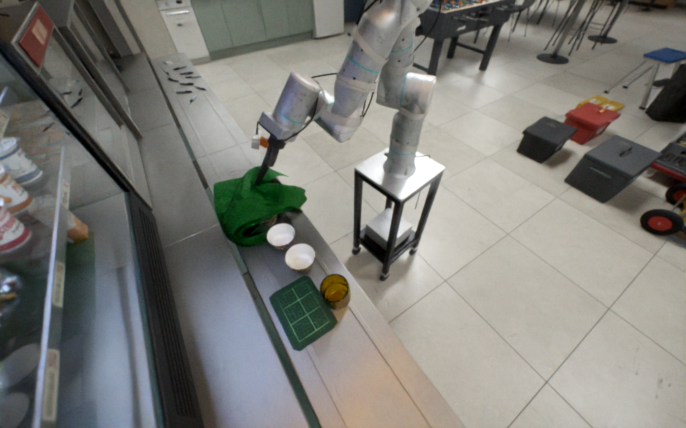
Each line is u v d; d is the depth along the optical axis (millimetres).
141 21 2446
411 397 594
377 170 1251
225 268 763
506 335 1464
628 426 1198
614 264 1742
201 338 637
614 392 1283
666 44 4477
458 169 2413
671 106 2742
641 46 4437
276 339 1033
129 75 1731
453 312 1554
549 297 1602
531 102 3224
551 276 1694
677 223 1758
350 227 1991
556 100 3245
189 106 1544
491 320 1519
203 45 4108
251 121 3052
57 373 328
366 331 690
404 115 1014
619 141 2148
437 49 3101
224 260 781
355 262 1789
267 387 568
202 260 783
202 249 809
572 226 1956
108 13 1811
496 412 1241
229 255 793
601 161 1995
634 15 5704
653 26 5158
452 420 568
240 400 554
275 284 783
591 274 1698
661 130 2768
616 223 1967
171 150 1159
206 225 872
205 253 799
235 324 658
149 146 1183
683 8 5977
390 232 1320
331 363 645
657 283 1648
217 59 4390
